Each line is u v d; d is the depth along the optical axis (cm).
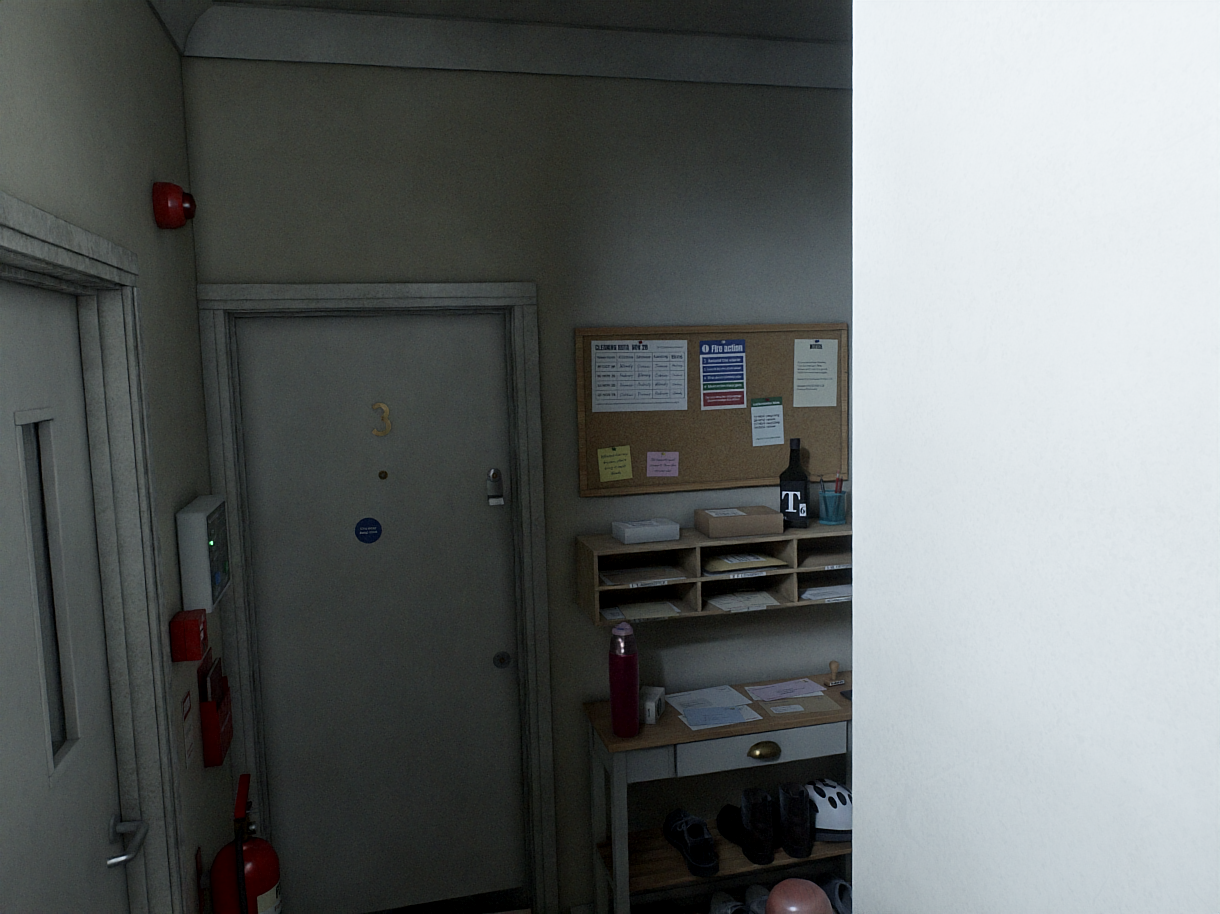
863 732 102.5
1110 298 65.1
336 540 263.8
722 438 281.4
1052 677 72.8
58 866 141.0
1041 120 70.7
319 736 267.9
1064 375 69.8
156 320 192.9
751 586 287.5
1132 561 64.4
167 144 213.4
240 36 236.0
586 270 267.1
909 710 93.1
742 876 298.8
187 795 197.8
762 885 299.3
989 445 78.8
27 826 130.1
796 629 295.3
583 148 263.5
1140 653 64.1
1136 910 65.7
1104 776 68.0
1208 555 58.4
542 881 280.5
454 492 271.0
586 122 263.0
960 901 86.4
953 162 81.5
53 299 152.5
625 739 250.1
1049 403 71.5
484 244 259.1
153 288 191.8
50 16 136.1
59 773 142.7
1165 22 59.5
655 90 267.2
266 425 256.1
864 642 101.2
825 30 259.7
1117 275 64.4
